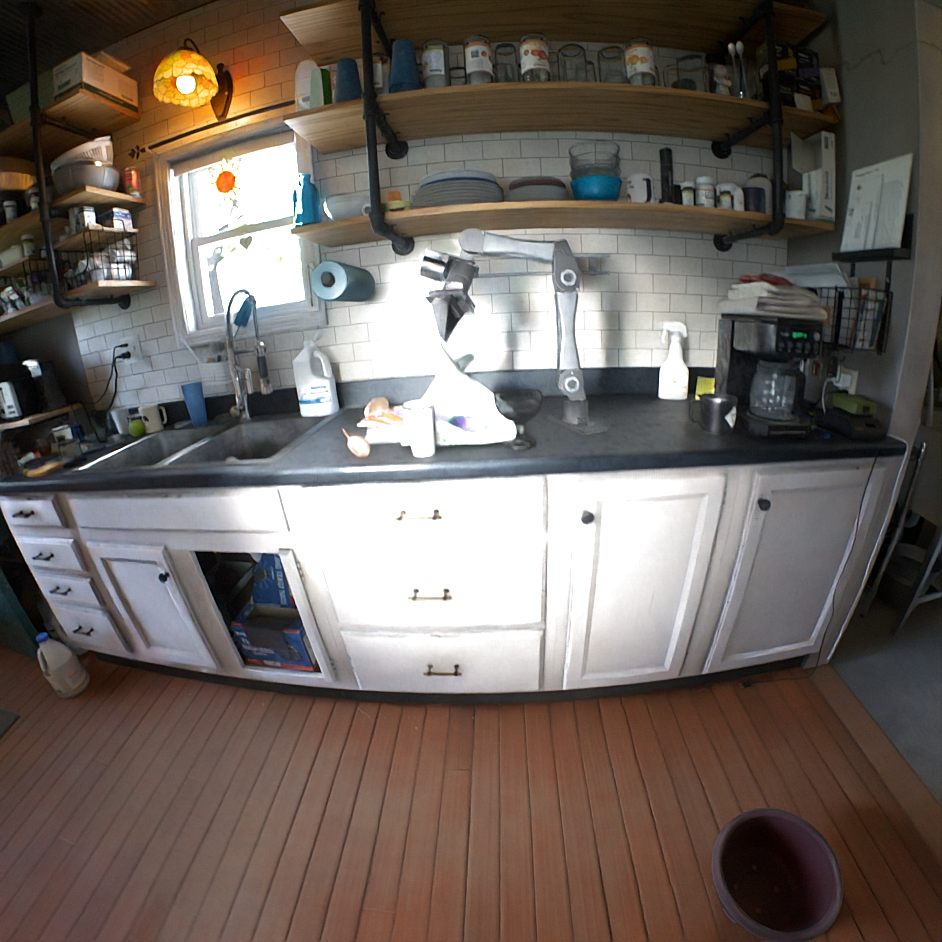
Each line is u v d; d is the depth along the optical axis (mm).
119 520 960
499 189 1017
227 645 1141
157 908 586
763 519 906
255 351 1214
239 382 1351
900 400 840
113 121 991
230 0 904
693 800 870
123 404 1477
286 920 625
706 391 1275
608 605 1013
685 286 1282
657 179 1155
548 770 1023
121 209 1088
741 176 1126
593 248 1252
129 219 1129
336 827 863
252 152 1139
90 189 917
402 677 1120
